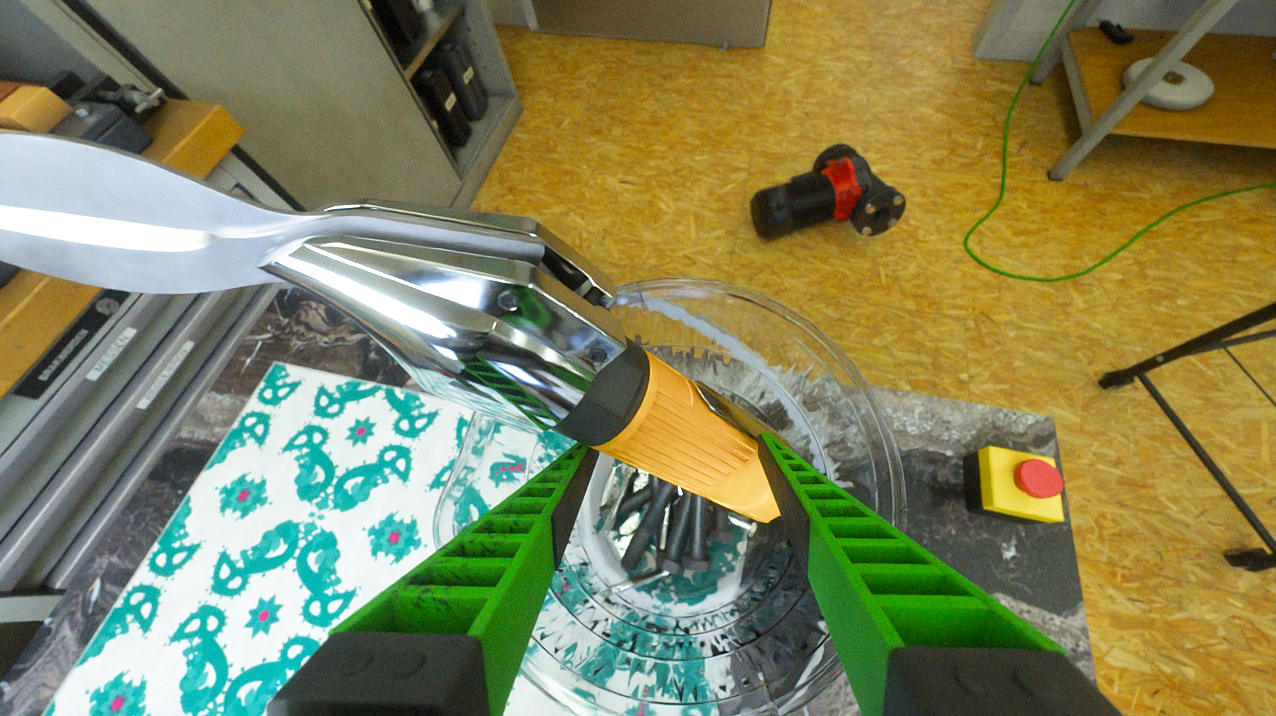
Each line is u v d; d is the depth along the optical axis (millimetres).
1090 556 1119
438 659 70
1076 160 1580
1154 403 1276
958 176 1704
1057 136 1763
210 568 547
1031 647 72
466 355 105
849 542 100
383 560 539
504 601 84
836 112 1908
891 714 70
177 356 713
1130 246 1515
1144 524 1142
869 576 89
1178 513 1148
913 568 90
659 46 2205
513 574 90
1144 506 1161
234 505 580
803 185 1496
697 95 2018
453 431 606
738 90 2015
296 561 545
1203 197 1586
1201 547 1112
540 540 106
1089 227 1560
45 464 609
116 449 661
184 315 732
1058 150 1729
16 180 85
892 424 573
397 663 68
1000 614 77
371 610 81
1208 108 1480
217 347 792
